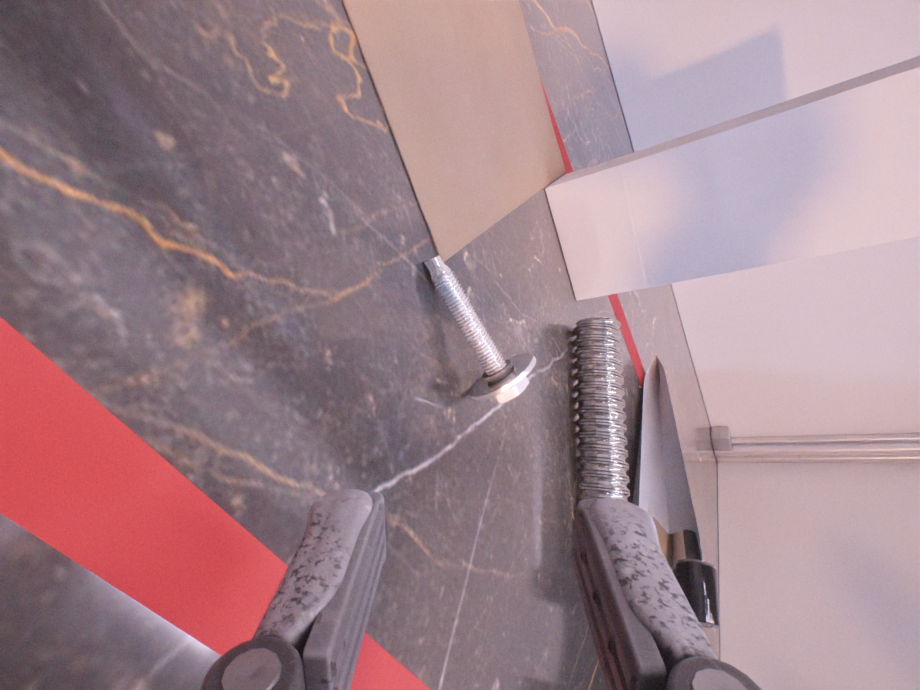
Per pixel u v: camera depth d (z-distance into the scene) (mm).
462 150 247
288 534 140
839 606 644
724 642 669
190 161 130
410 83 215
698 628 72
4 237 96
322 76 174
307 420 150
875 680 579
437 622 189
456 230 234
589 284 352
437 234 220
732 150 285
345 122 181
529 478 267
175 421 118
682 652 68
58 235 103
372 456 171
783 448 798
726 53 510
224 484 126
